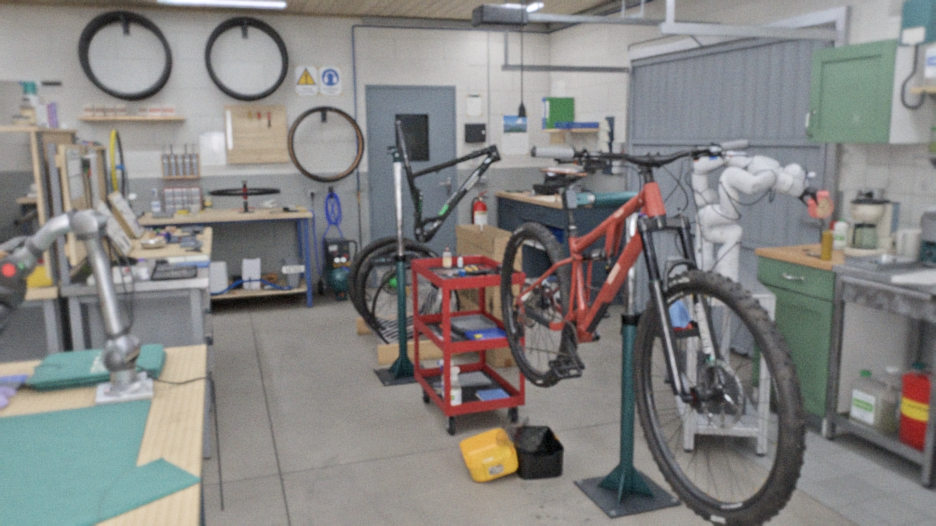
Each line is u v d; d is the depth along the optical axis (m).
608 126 6.685
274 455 3.589
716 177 5.251
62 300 3.613
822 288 3.652
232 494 3.201
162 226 6.776
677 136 5.663
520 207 7.209
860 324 3.687
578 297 2.800
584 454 3.559
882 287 3.284
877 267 3.381
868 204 3.680
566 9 6.863
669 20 3.750
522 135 7.791
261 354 5.268
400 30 7.205
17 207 8.641
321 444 3.711
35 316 3.502
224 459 3.552
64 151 3.130
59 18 6.254
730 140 5.049
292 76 6.943
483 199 7.760
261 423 3.994
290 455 3.587
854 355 3.706
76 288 3.216
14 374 2.158
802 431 1.766
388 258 4.909
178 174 6.731
